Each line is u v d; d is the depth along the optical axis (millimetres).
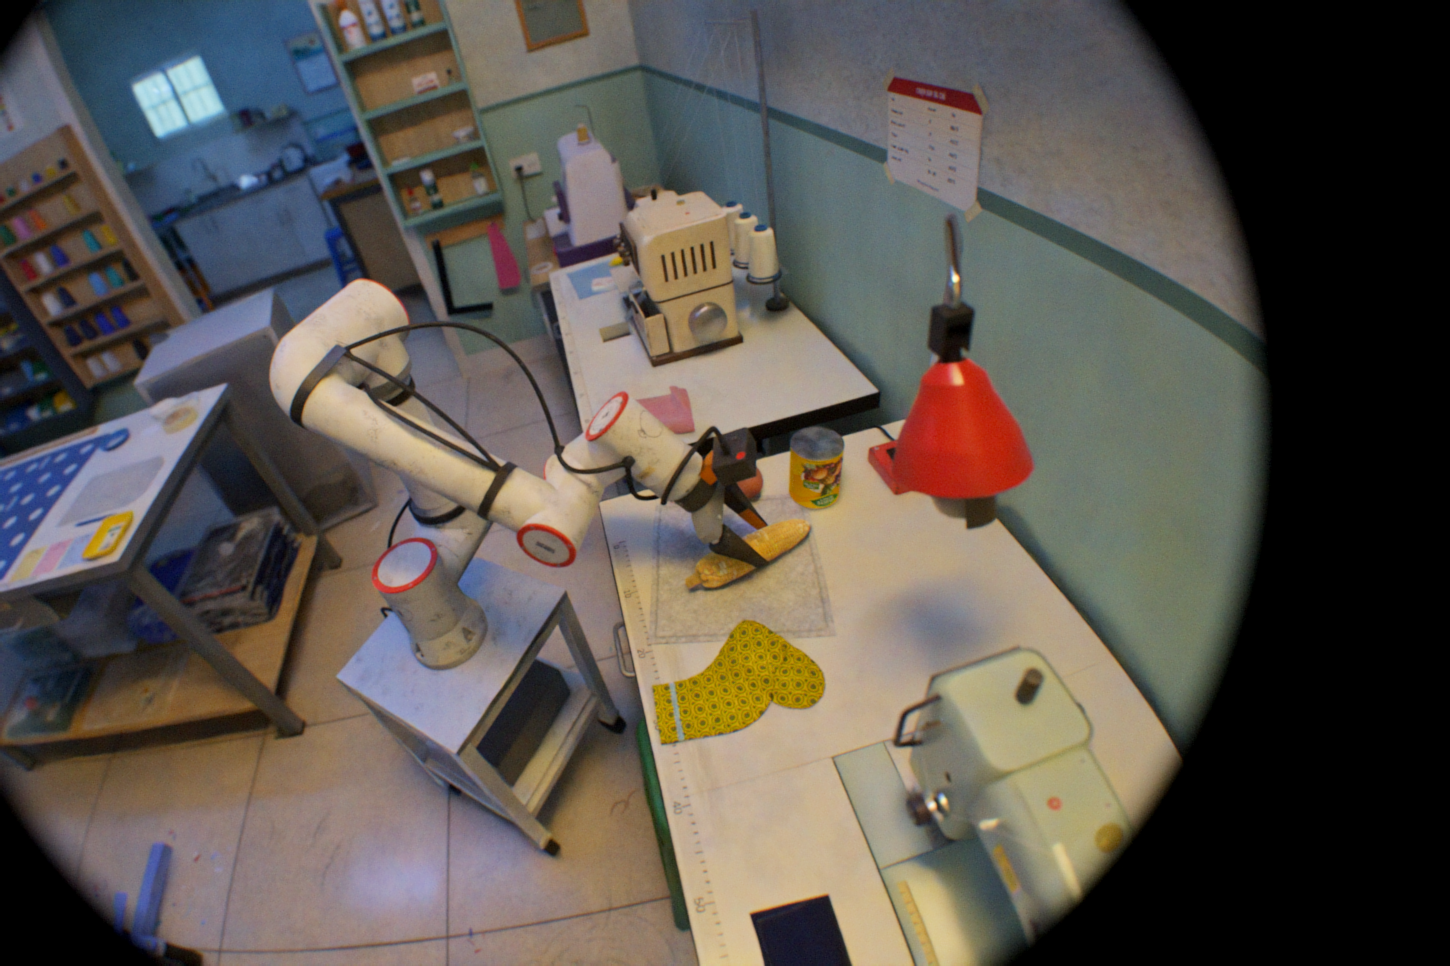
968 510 507
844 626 743
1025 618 682
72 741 1770
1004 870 357
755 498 948
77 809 1552
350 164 4197
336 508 2347
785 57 1091
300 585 1885
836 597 779
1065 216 566
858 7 806
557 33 2232
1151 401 515
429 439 745
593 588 1830
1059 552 709
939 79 692
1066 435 652
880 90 827
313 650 1889
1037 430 703
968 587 737
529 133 2443
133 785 1601
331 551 2137
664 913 1122
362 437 740
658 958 1058
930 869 509
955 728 402
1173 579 523
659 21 1861
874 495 896
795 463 876
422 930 1183
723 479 737
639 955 1069
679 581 858
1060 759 361
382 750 1558
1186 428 478
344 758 1560
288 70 4759
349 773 1522
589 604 1787
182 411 1632
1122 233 499
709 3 1382
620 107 2426
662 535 933
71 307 2483
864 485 917
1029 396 703
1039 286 635
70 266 2372
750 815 599
